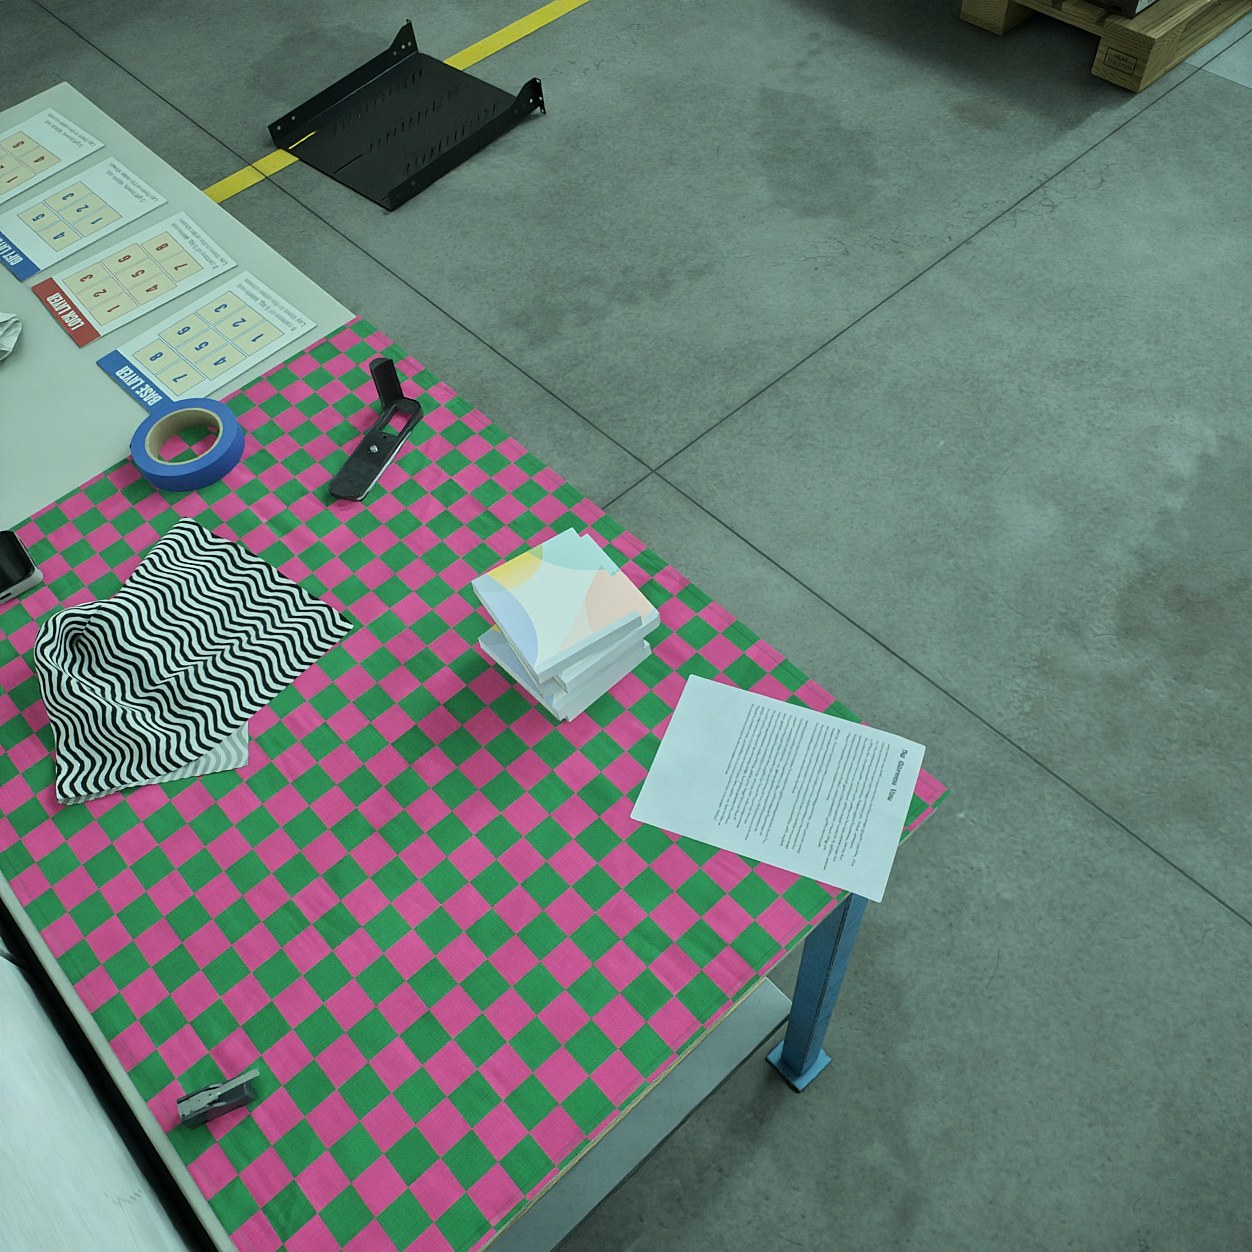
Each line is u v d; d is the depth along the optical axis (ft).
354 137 10.070
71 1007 2.901
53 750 3.325
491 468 3.795
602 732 3.208
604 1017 2.772
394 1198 2.587
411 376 4.070
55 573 3.698
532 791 3.124
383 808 3.133
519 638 3.019
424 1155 2.632
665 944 2.859
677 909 2.906
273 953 2.930
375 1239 2.544
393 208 9.451
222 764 3.247
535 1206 4.575
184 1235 2.680
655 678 3.291
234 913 2.999
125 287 4.476
